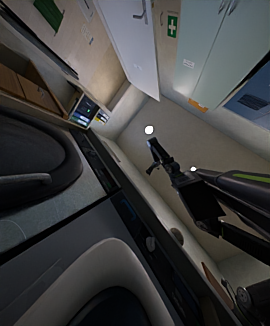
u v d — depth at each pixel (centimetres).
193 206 41.7
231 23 57.4
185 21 72.8
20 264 14.0
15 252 17.2
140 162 278.7
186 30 76.7
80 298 13.6
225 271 168.4
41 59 101.8
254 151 170.8
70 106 145.4
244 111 90.8
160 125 257.8
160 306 19.9
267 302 31.8
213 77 88.5
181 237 41.7
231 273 161.2
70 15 165.0
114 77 293.2
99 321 17.4
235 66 71.0
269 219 18.7
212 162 200.9
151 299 19.6
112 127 265.0
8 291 12.1
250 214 24.1
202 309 31.0
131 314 18.3
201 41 74.8
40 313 10.9
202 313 30.3
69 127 56.7
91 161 46.9
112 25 106.4
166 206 222.2
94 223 26.2
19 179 15.6
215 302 31.7
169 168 57.2
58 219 21.1
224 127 180.9
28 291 11.8
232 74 76.0
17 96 40.2
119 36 112.2
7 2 127.3
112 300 17.9
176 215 226.3
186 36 79.8
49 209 21.2
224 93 92.0
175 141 237.5
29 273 14.0
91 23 186.4
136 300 19.0
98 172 44.3
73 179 28.1
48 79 116.2
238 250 175.2
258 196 18.6
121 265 20.2
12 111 29.7
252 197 20.1
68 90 137.3
